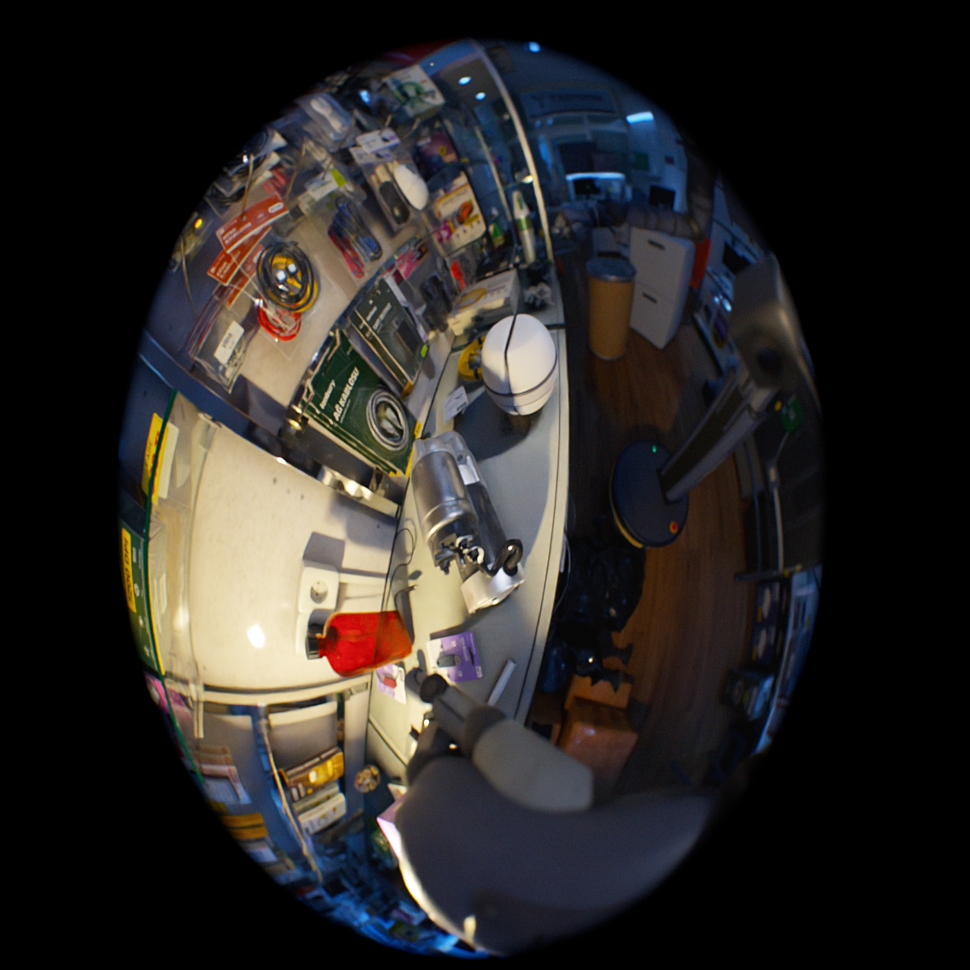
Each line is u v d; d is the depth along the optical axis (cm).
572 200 136.9
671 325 74.4
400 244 32.2
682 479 48.7
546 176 158.3
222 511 11.3
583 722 49.4
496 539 23.3
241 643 11.6
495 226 62.8
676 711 38.2
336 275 21.5
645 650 65.4
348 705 30.9
